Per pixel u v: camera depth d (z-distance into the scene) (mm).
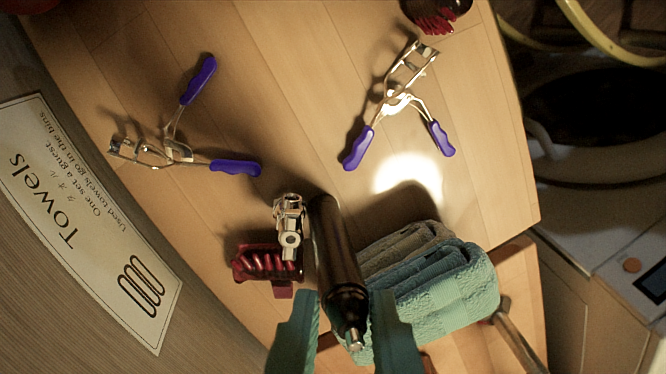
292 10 216
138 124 230
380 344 127
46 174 182
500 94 262
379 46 234
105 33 199
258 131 248
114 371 167
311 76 237
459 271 229
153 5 198
